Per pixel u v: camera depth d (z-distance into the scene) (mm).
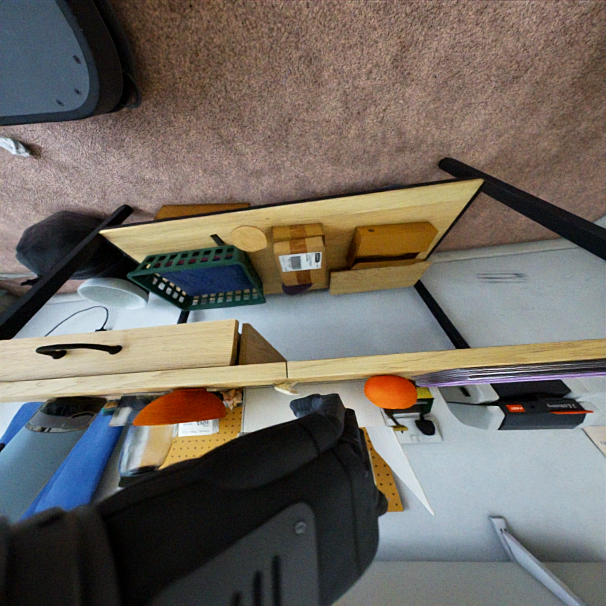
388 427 272
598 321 759
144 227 595
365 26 404
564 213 390
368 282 868
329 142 588
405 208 584
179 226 599
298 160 629
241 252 650
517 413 365
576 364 220
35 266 638
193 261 701
